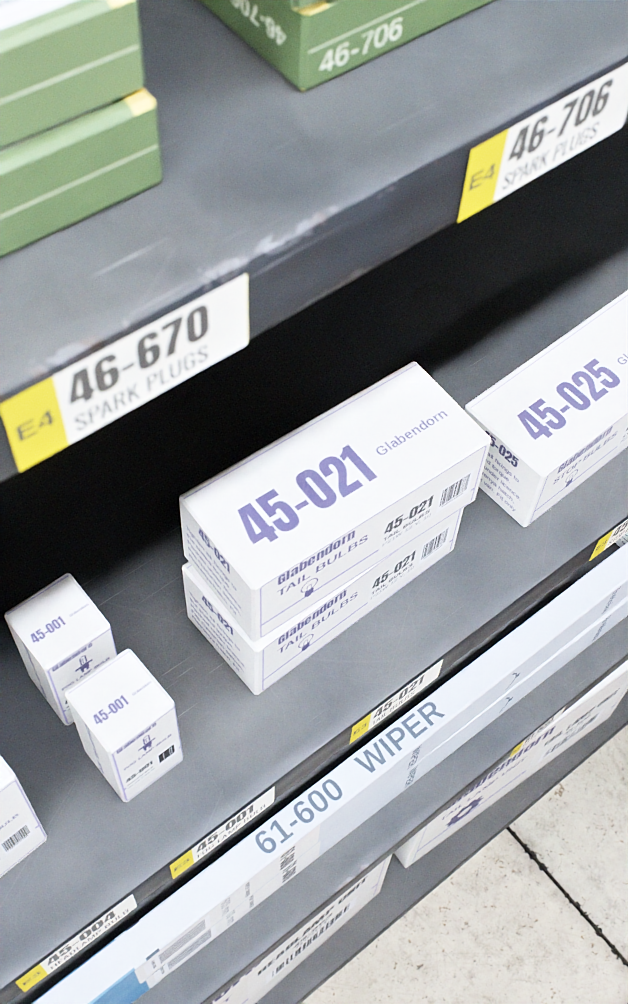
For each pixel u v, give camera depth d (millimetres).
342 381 710
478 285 758
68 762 576
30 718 587
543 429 632
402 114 287
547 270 769
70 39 228
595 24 310
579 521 667
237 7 291
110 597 625
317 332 730
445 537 627
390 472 545
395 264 764
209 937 884
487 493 671
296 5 265
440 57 300
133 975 791
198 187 270
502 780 1297
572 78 298
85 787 570
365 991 1373
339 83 292
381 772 863
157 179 267
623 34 309
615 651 1047
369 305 744
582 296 758
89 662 550
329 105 287
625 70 308
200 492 533
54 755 577
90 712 515
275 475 541
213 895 809
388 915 1304
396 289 752
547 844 1477
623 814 1503
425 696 1014
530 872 1457
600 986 1391
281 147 279
